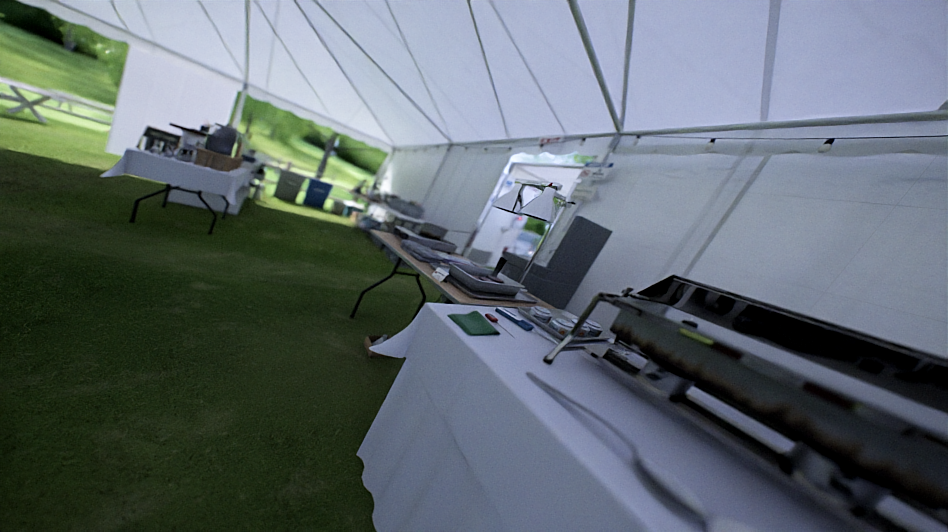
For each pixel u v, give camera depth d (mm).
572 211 2565
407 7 2523
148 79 4729
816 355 634
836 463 450
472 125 3859
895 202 1312
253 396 1078
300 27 3866
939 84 1198
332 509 800
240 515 723
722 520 371
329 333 1658
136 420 864
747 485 482
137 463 760
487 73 2713
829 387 396
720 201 1812
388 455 836
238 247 2533
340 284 2441
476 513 547
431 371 758
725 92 1696
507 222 5700
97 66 26785
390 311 2209
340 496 839
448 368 703
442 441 685
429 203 4927
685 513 363
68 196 2415
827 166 1500
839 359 609
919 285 1210
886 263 1287
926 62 1162
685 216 1937
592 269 2349
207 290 1692
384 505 770
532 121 3022
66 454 731
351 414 1141
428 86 3584
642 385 649
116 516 651
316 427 1035
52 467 698
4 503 616
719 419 593
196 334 1289
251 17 3806
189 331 1308
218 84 5166
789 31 1302
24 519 603
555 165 3107
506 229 5717
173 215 2782
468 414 612
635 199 2231
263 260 2423
